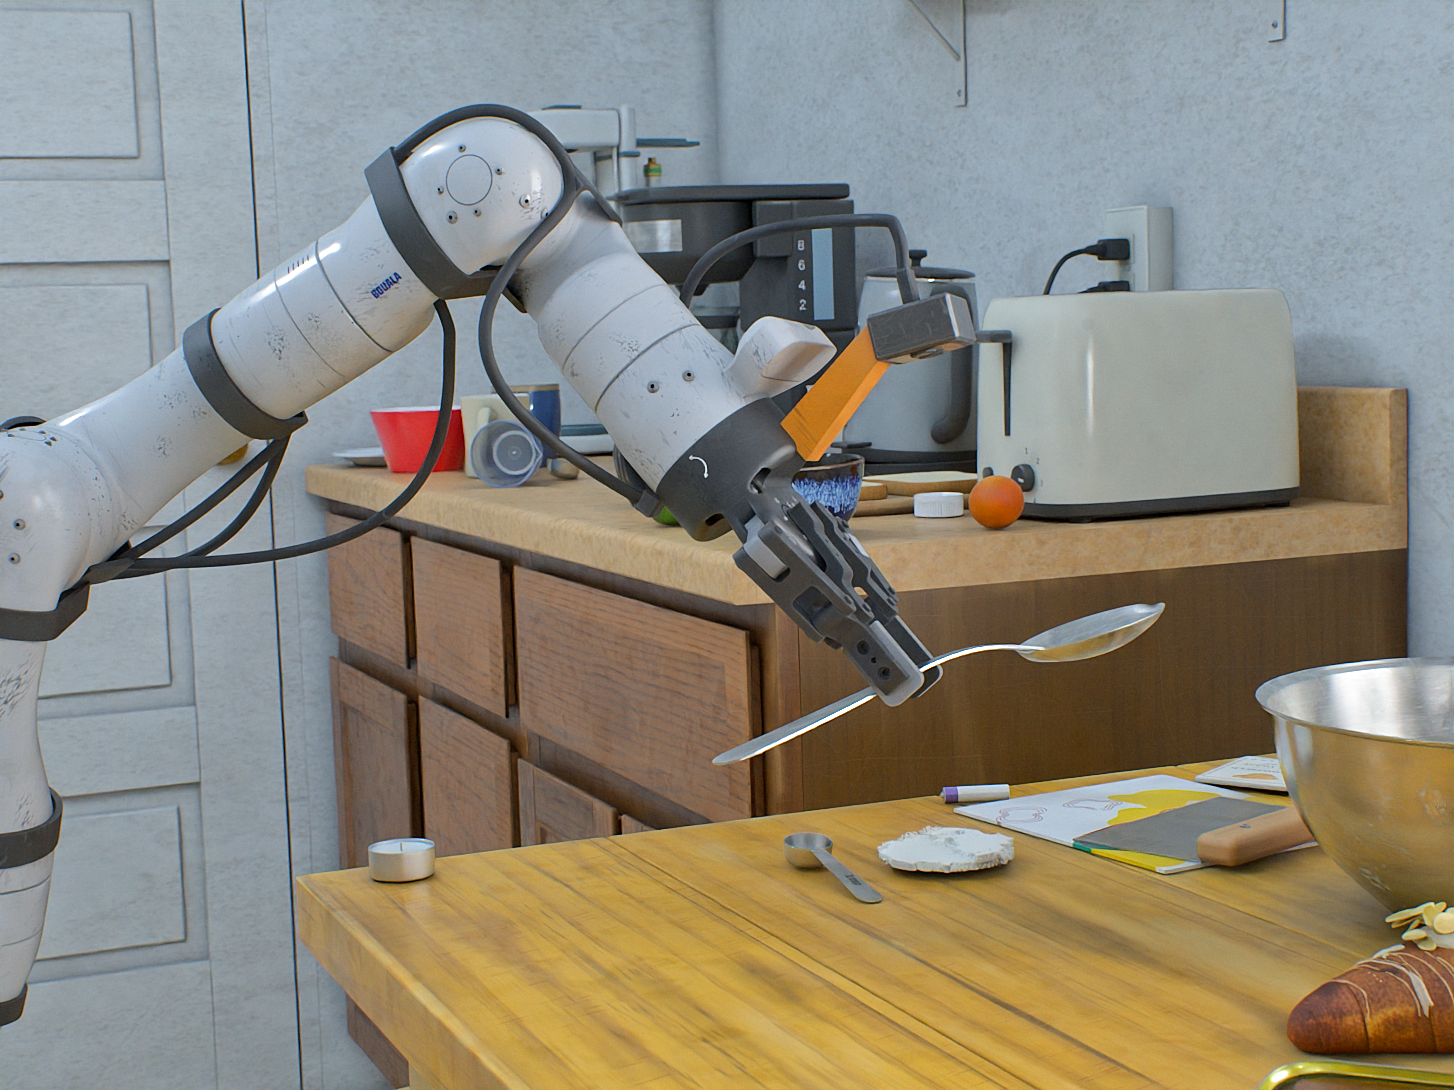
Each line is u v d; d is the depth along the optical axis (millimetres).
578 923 1216
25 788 1217
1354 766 1085
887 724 1807
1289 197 2109
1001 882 1273
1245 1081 938
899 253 1098
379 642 2862
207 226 3069
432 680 2654
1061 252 2481
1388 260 1988
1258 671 1939
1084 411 1899
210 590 3109
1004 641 1841
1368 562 1973
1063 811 1431
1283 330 1980
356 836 3078
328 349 1165
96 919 3091
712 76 3327
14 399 2997
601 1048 1007
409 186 1138
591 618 2100
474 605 2452
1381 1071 851
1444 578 1950
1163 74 2281
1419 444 1967
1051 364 1904
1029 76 2518
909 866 1284
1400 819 1073
